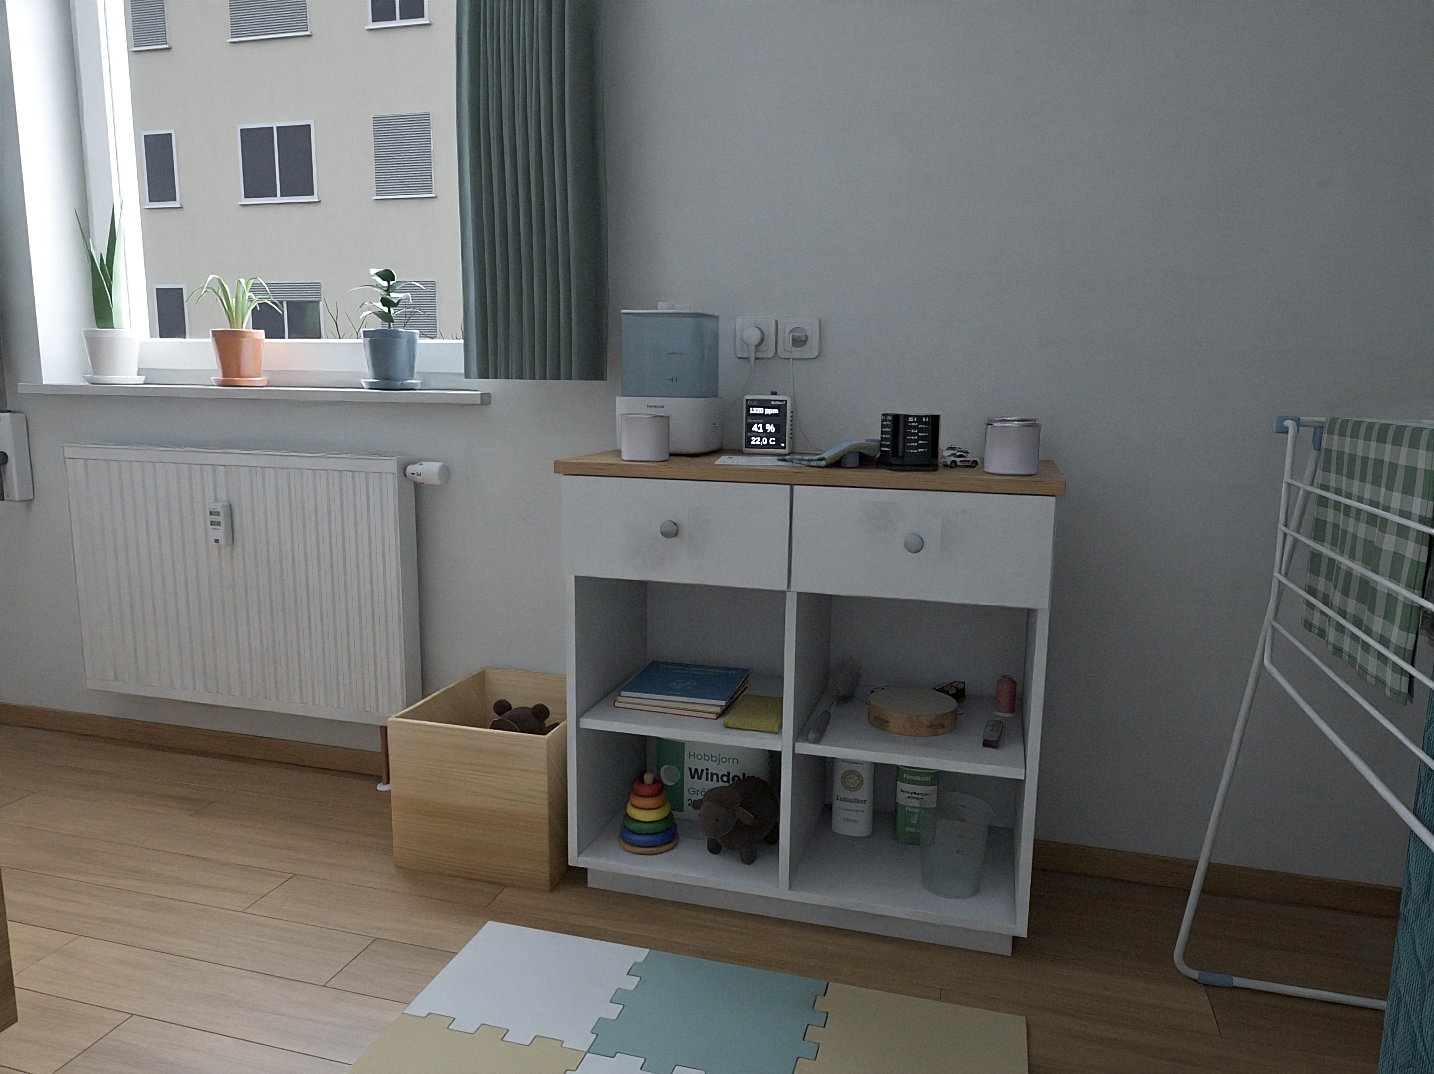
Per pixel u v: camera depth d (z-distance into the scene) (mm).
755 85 1865
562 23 1819
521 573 2161
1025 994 1541
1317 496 1297
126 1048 1389
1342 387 1677
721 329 1955
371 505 2137
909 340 1860
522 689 2169
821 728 1676
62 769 2350
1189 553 1784
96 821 2083
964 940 1660
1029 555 1476
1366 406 1672
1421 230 1612
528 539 2144
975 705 1858
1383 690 1047
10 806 2148
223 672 2312
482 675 2180
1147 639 1826
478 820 1839
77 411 2428
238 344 2272
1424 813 890
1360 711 1747
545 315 1917
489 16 1840
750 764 1898
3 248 2412
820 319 1899
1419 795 903
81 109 2487
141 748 2488
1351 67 1604
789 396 1833
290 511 2193
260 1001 1497
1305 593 1226
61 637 2556
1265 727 1794
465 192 1916
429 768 1851
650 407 1774
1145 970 1608
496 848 1838
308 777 2324
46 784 2264
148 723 2506
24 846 1970
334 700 2237
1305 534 1728
